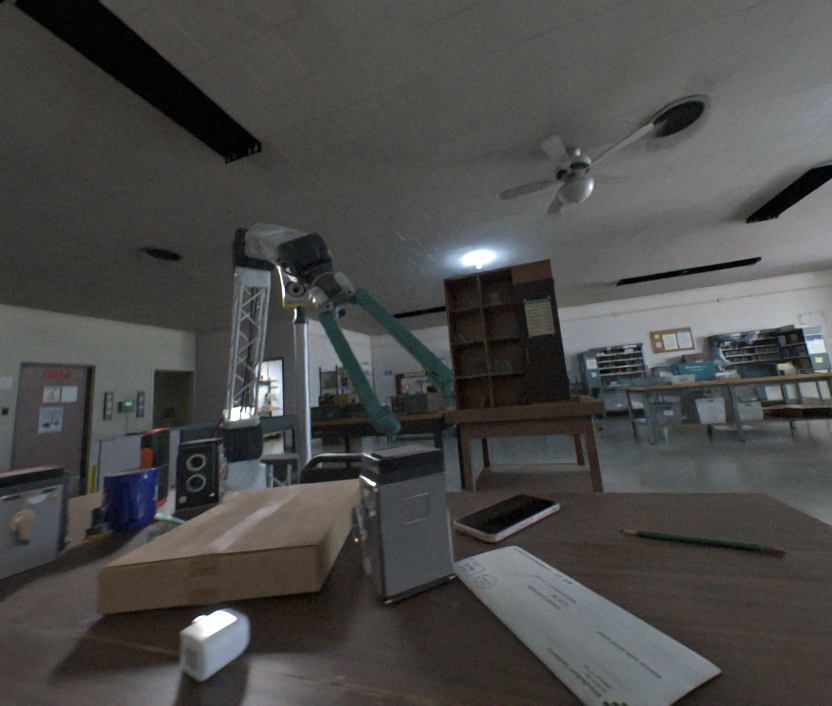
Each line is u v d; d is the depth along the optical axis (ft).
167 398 38.883
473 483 8.380
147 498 2.121
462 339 9.715
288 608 1.111
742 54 7.350
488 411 8.243
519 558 1.278
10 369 18.173
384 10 5.925
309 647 0.925
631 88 7.977
